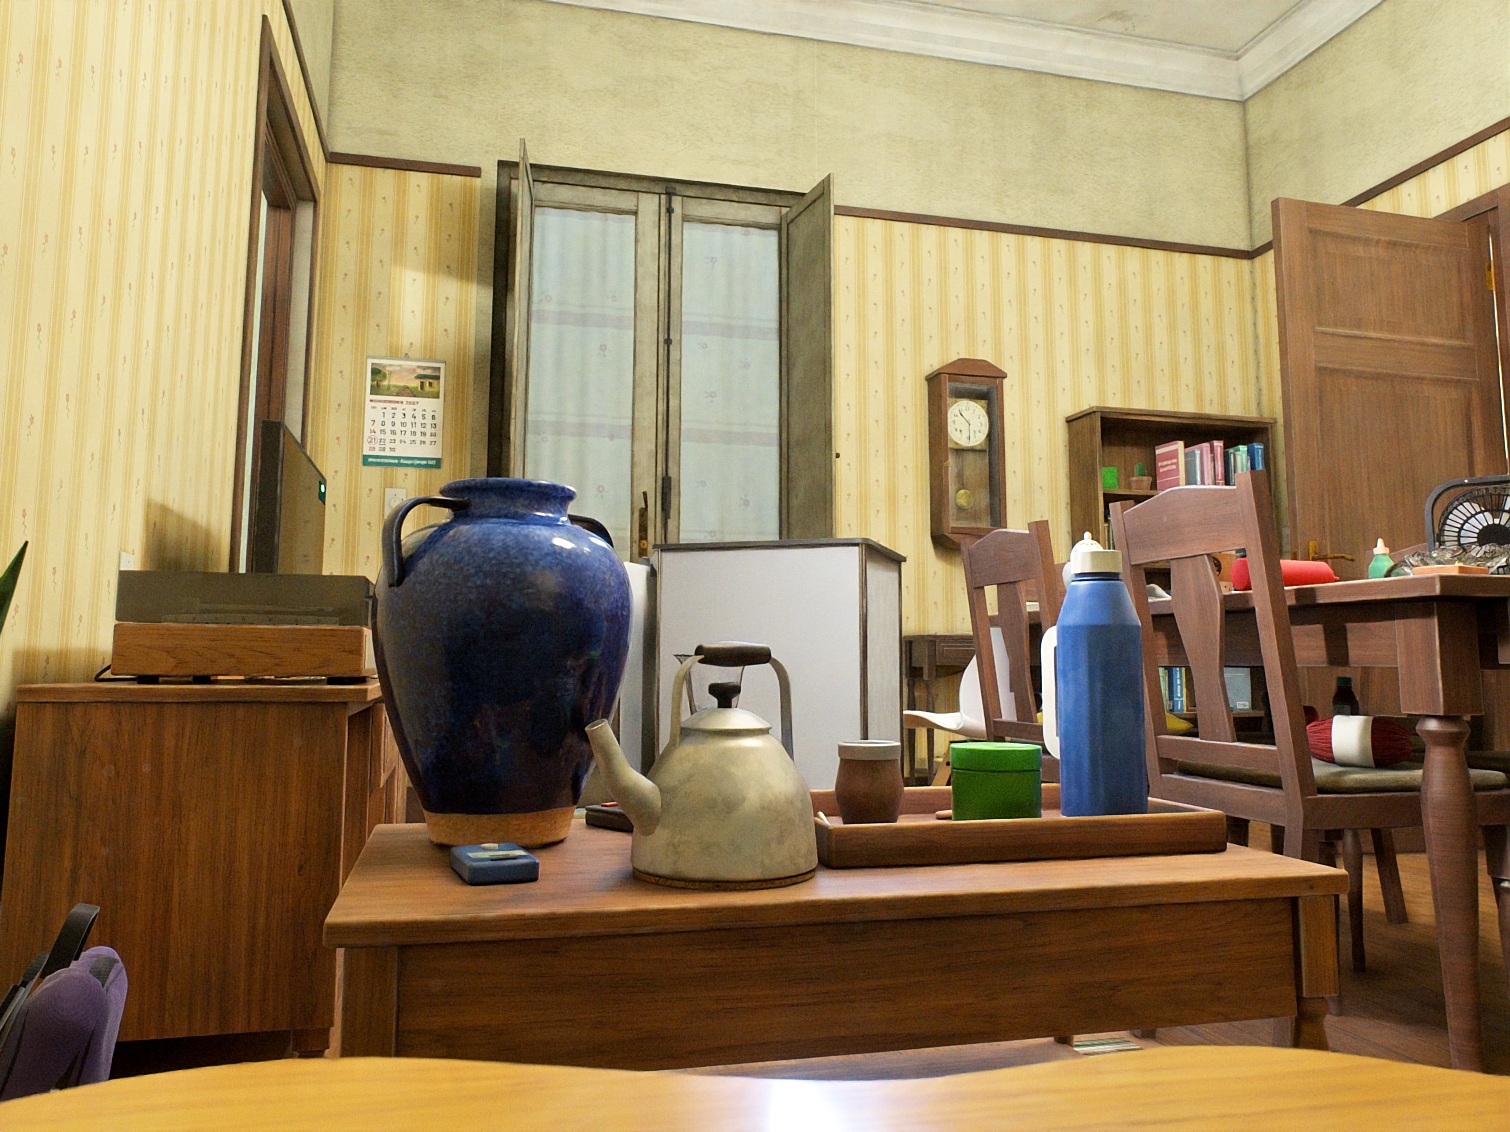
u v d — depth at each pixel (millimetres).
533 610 1097
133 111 1959
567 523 1207
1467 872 1527
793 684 2142
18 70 1471
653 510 4649
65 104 1639
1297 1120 248
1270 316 5329
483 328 4520
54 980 1097
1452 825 1535
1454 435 4041
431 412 4425
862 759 1252
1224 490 1735
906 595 4829
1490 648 1600
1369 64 4787
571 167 4690
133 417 2019
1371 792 1681
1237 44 5333
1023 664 2398
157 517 2198
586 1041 873
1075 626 1212
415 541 1142
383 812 2422
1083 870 1041
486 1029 856
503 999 861
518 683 1094
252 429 4259
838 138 5003
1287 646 1656
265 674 1584
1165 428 5119
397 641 1114
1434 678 1553
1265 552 1665
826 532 4345
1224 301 5404
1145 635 1979
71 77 1660
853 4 4965
